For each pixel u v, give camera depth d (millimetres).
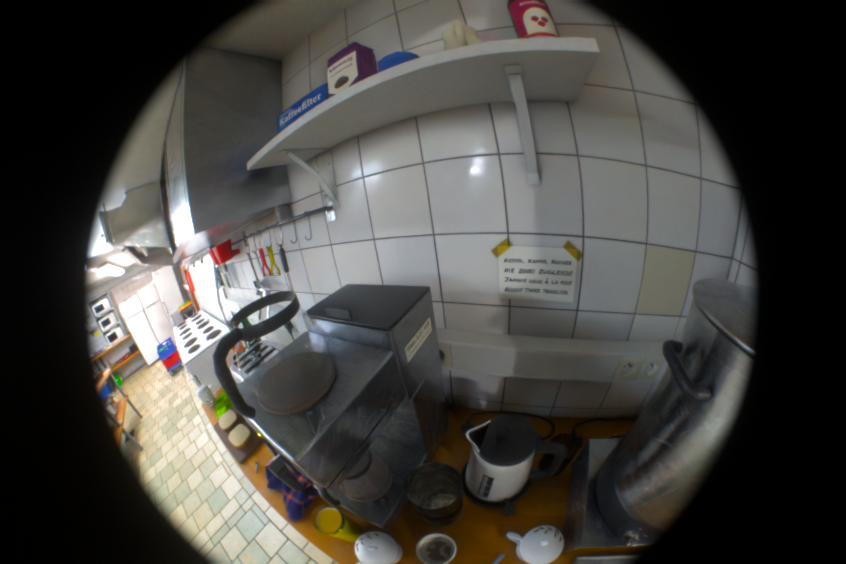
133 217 566
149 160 443
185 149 273
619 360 382
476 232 476
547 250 422
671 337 329
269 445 214
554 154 335
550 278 442
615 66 168
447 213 483
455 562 254
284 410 242
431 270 558
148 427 1127
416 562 262
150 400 1556
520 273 468
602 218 341
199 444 1203
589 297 417
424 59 188
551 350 454
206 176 359
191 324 1876
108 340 1530
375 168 500
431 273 562
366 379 297
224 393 765
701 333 109
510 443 344
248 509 801
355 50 263
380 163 489
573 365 442
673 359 131
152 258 1576
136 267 2331
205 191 370
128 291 2183
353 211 577
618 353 378
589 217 355
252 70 337
